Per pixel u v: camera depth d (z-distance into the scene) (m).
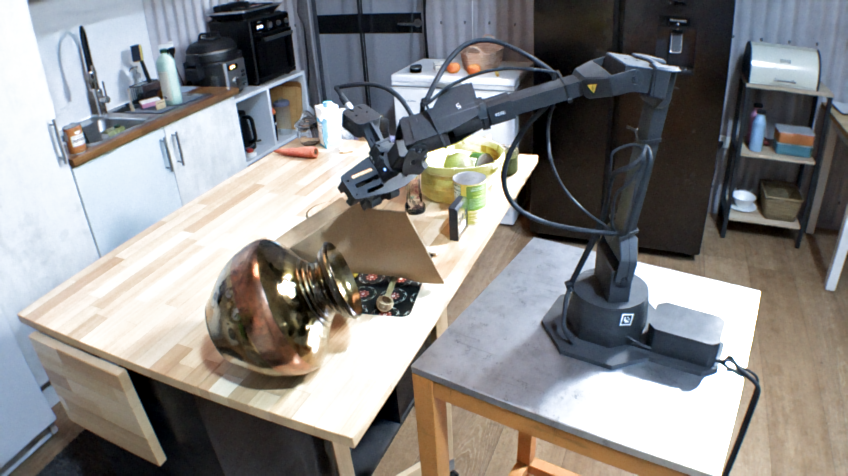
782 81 2.484
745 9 2.676
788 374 2.009
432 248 1.217
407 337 0.954
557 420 0.776
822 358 2.060
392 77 3.065
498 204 1.388
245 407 0.835
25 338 1.888
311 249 0.968
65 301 1.103
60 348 0.997
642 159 0.750
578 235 2.936
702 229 2.655
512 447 1.845
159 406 1.000
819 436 1.719
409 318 1.002
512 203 0.828
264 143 3.413
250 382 0.873
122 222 2.277
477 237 1.247
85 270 1.215
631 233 0.830
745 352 0.862
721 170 3.111
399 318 1.003
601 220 0.845
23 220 1.838
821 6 2.513
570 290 0.923
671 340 0.845
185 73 2.906
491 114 0.756
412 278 1.068
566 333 0.900
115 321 1.033
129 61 2.709
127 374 0.946
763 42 2.720
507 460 1.798
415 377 0.907
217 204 1.493
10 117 1.730
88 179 2.087
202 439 0.990
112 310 1.067
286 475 1.233
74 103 2.449
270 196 1.517
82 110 2.498
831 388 1.908
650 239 2.788
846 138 2.400
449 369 0.886
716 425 0.736
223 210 1.457
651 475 0.724
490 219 1.319
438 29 3.403
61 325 1.026
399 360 0.903
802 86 2.481
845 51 2.555
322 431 0.783
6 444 1.663
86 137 2.196
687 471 0.685
